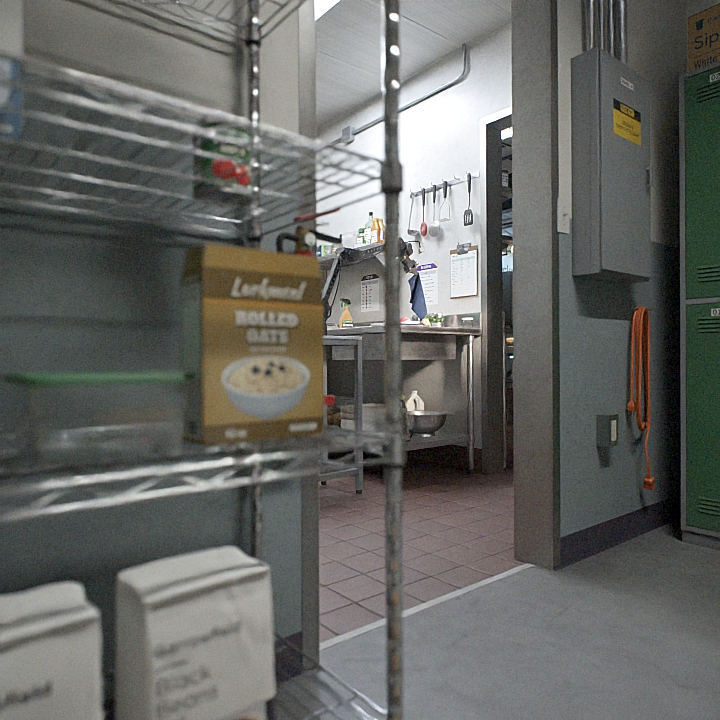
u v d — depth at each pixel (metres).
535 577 1.849
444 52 3.674
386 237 0.828
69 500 0.984
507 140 5.946
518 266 2.001
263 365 0.817
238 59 1.184
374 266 4.317
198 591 0.670
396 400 0.826
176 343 1.102
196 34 1.127
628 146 2.011
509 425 3.751
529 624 1.523
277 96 1.243
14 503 0.932
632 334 2.193
